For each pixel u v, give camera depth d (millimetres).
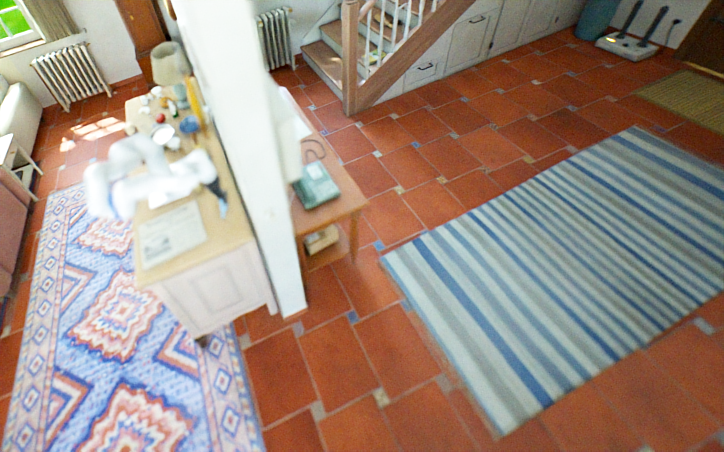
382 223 2245
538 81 2904
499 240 2025
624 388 1487
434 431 1502
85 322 2136
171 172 1633
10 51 3550
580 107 2623
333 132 2922
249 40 836
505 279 1872
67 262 2478
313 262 1980
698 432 1360
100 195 1256
